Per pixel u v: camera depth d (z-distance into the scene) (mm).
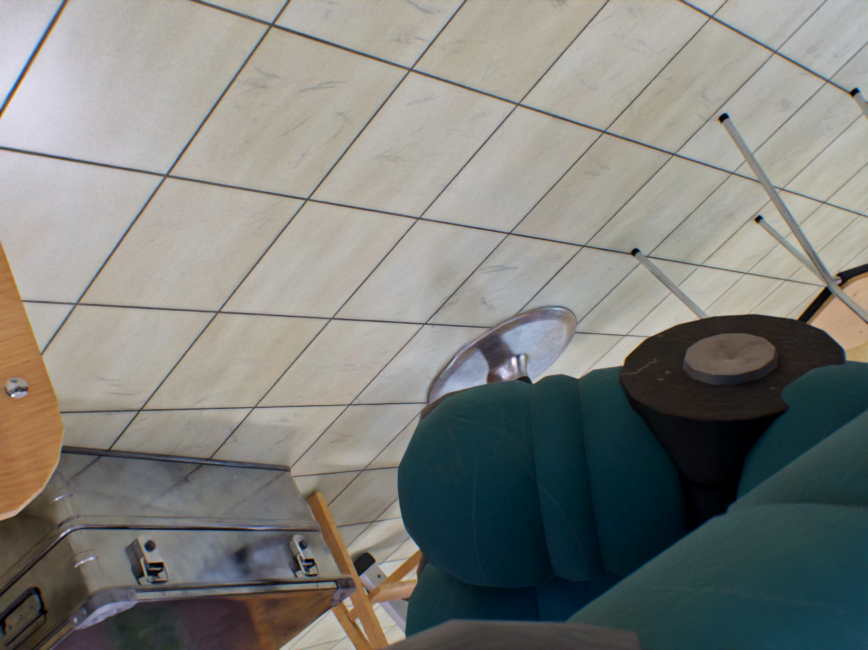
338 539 2984
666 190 2642
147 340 2065
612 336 3218
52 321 1881
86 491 2179
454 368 2814
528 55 1953
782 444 55
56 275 1793
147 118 1618
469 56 1873
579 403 62
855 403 55
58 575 2085
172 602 2166
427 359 2726
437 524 62
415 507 63
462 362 2806
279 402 2520
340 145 1891
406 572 3399
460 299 2560
